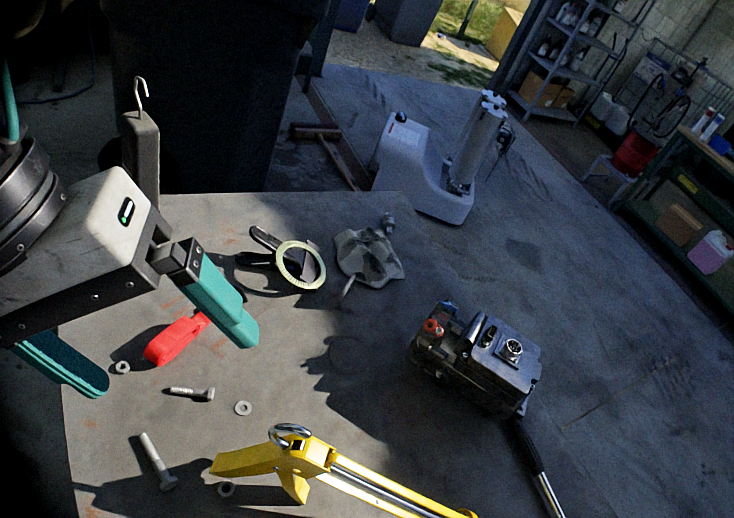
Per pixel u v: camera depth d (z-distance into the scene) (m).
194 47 1.362
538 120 4.789
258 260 0.754
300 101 2.883
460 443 0.676
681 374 2.519
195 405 0.545
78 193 0.183
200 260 0.222
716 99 4.862
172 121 1.539
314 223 0.889
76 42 2.195
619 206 3.768
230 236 0.770
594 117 5.399
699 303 3.296
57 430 1.046
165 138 1.583
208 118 1.566
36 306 0.182
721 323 3.225
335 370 0.674
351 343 0.722
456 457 0.656
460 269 2.334
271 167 2.266
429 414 0.690
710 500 1.895
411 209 1.071
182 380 0.559
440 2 4.531
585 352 2.286
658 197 4.705
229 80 1.478
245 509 0.485
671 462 1.973
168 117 1.524
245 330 0.258
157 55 1.349
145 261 0.195
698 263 3.352
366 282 0.818
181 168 1.699
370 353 0.724
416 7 4.424
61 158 1.689
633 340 2.555
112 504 0.421
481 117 2.192
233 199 0.838
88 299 0.189
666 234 3.566
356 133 2.892
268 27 1.376
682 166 5.677
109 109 2.033
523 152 3.920
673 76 4.717
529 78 4.568
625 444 1.938
